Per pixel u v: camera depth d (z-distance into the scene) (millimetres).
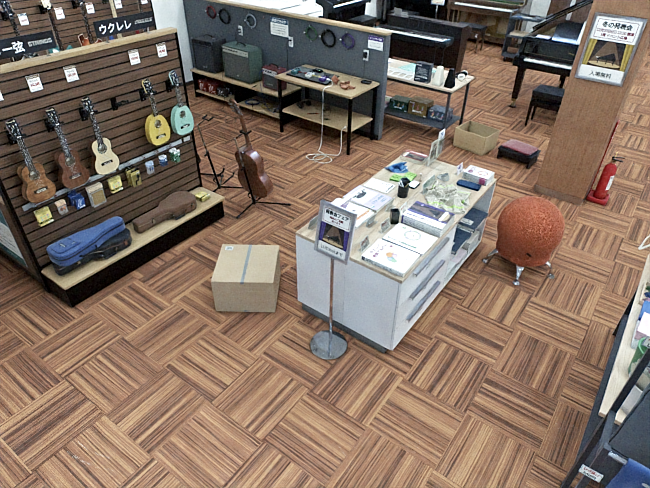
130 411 2990
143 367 3260
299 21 6042
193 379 3191
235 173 5435
